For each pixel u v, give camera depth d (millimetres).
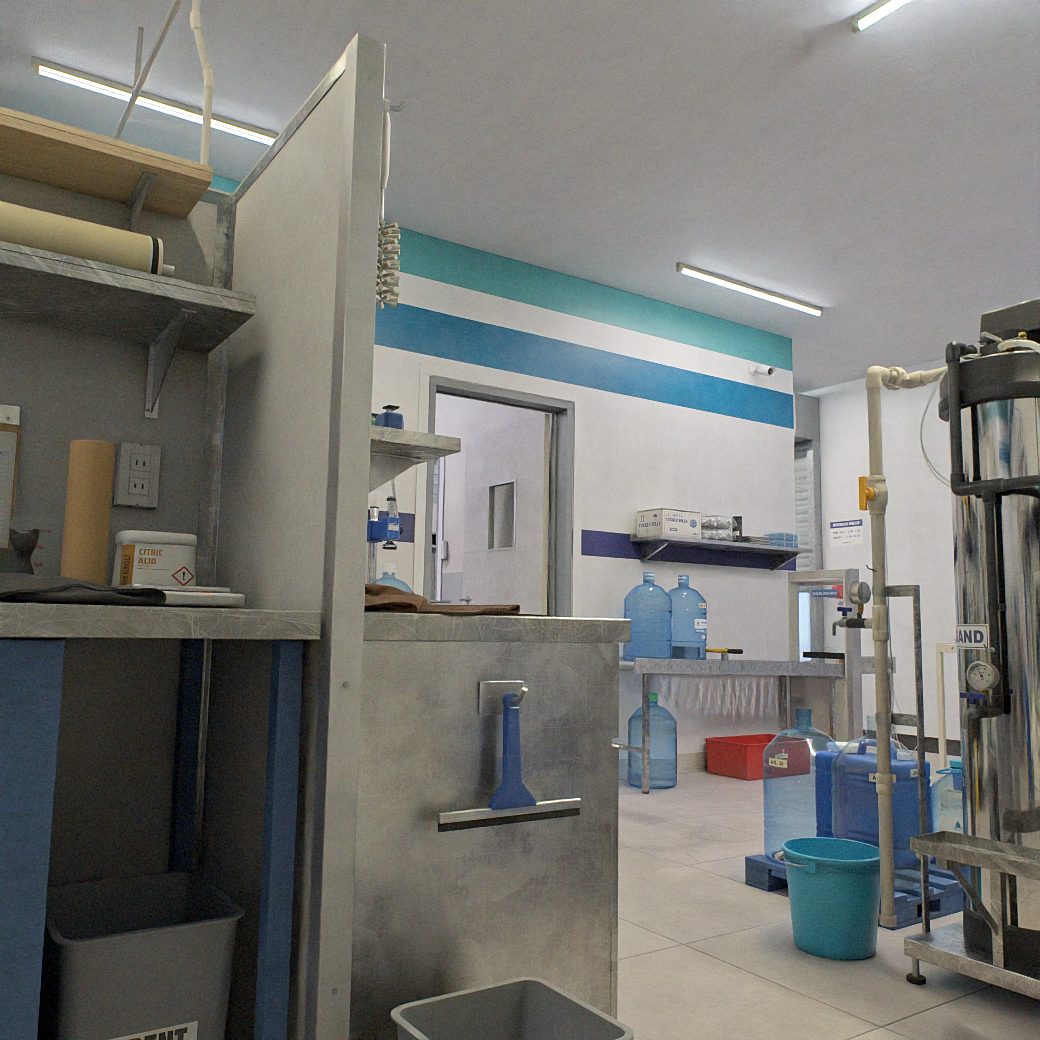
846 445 7306
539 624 1453
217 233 1844
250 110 3610
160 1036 1231
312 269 1443
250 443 1638
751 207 4360
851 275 5166
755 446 5994
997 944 2039
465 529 5839
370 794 1274
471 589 5724
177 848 1657
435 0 2955
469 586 5745
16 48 3237
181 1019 1247
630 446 5387
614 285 5388
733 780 5154
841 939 2342
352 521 1282
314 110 1497
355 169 1333
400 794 1299
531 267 5095
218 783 1636
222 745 1634
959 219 4441
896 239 4681
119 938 1200
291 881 1256
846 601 5669
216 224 1845
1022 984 1981
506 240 4785
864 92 3413
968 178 4040
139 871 1662
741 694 5721
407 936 1286
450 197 4316
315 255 1437
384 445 1365
